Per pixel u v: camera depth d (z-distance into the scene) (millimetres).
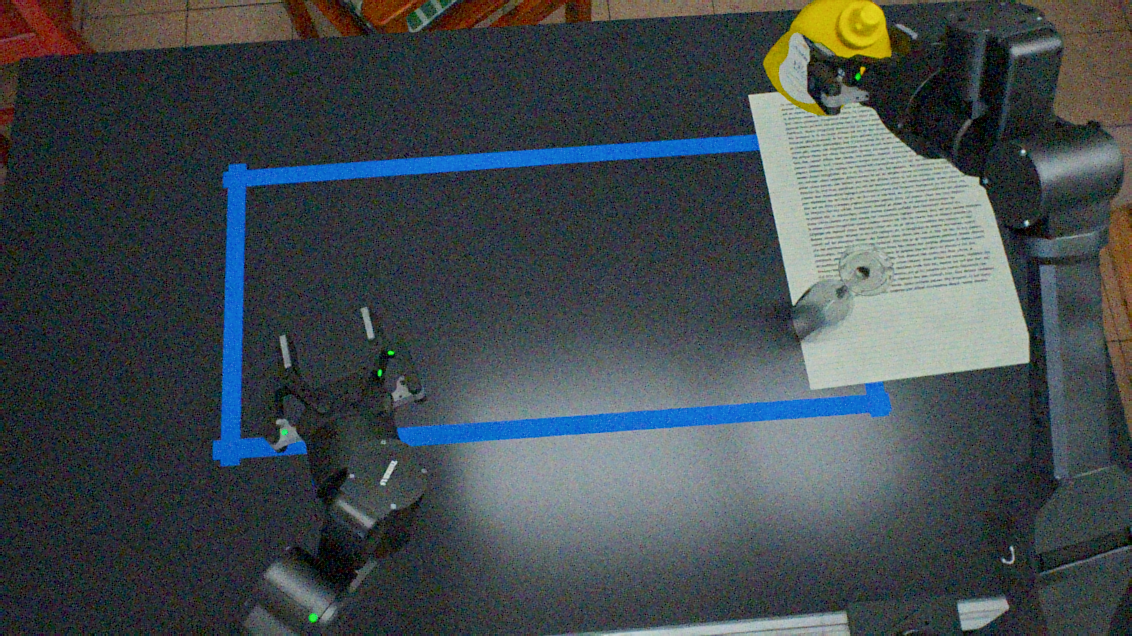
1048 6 2095
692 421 1045
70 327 1072
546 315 1083
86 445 1030
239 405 1046
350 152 1145
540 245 1109
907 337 1078
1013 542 595
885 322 1083
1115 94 2025
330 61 1185
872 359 1069
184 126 1154
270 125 1156
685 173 1141
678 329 1079
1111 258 1905
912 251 1111
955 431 1045
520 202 1126
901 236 1117
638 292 1092
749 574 995
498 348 1070
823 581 993
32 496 1012
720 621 977
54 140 1147
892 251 1111
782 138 1156
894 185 1138
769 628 949
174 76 1176
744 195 1132
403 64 1184
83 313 1078
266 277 1094
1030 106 526
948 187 1138
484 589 987
